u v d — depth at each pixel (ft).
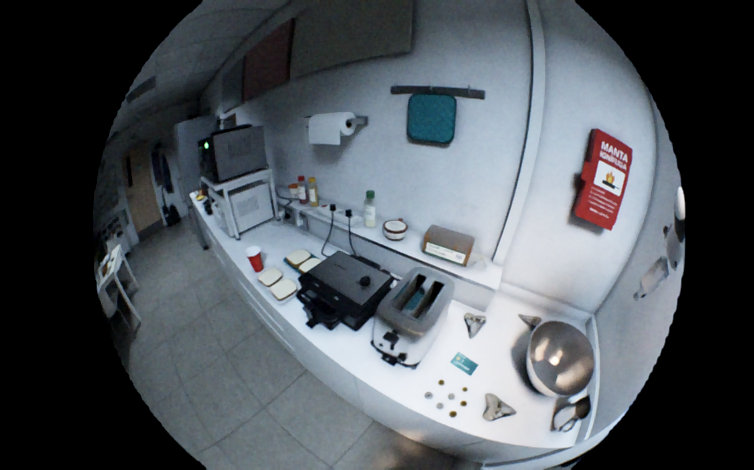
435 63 1.948
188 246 7.549
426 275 2.099
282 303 2.372
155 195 7.732
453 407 1.400
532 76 1.439
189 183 5.996
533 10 0.850
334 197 3.882
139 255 5.949
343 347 1.955
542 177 1.881
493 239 2.529
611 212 1.338
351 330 2.154
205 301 5.108
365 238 3.001
